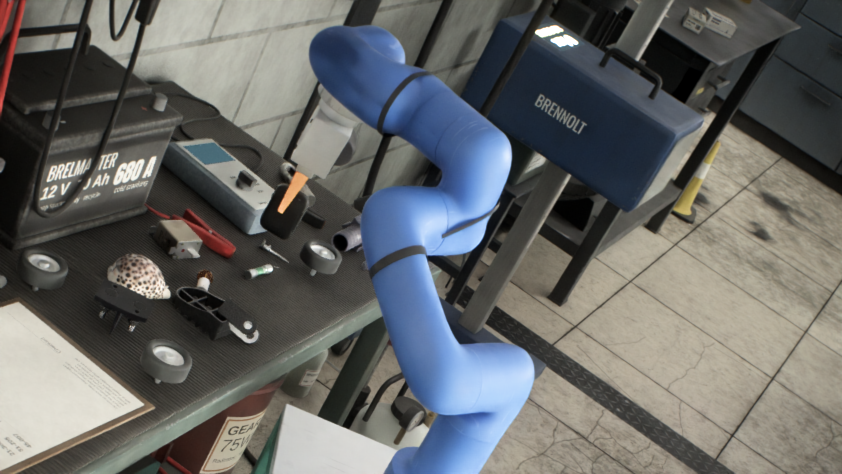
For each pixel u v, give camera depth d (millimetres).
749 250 5805
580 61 3241
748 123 7169
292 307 1995
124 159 1876
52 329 1692
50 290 1761
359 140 3453
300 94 2971
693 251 5500
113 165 1863
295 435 1833
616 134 3202
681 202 5732
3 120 1733
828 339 5408
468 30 3629
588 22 3780
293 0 2666
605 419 4083
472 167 1623
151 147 1914
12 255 1784
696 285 5231
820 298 5734
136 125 1841
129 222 1977
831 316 5625
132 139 1861
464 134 1625
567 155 3271
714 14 4346
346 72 1678
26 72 1785
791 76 6940
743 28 4579
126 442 1601
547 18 3403
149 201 2049
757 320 5231
